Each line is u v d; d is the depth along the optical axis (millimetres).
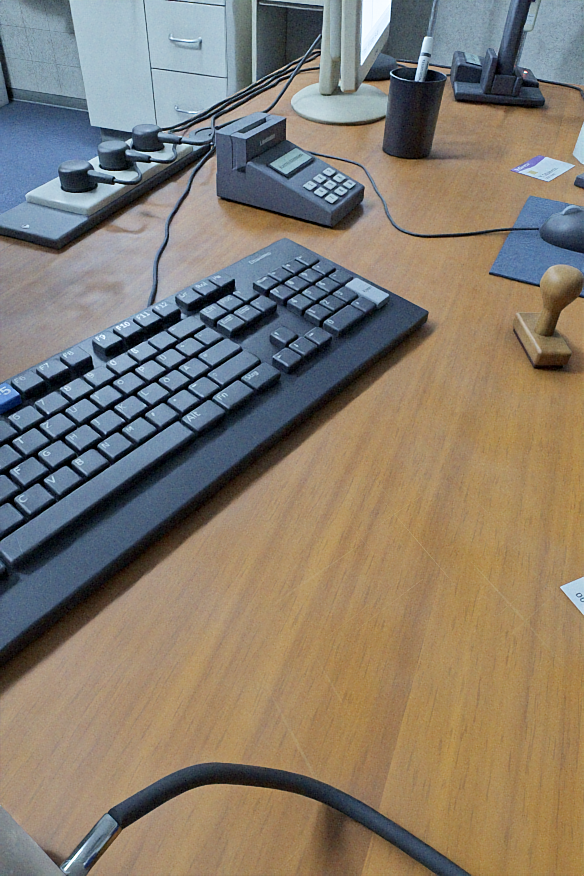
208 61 2449
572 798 261
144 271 578
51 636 306
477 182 774
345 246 631
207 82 2503
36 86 3298
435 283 581
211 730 276
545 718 285
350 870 239
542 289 465
